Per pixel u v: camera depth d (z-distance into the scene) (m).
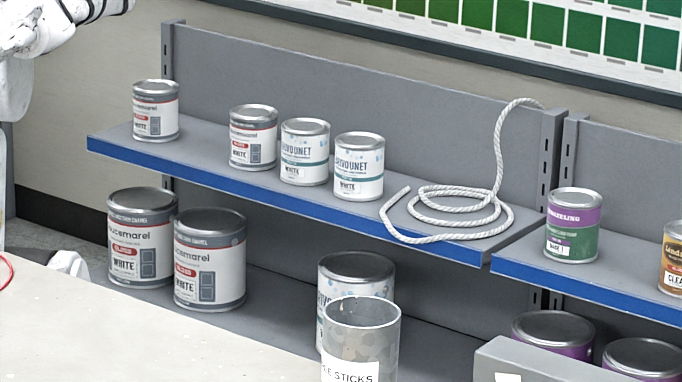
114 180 4.617
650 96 3.561
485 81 3.842
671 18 3.502
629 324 3.676
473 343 3.898
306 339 3.892
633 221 3.602
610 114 3.680
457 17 3.803
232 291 4.012
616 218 3.624
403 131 3.886
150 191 4.178
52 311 2.158
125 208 4.067
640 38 3.555
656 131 3.627
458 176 3.831
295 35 4.121
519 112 3.692
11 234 4.768
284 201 3.782
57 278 2.251
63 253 3.471
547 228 3.484
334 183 3.779
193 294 3.997
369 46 4.003
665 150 3.513
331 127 4.004
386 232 3.639
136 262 4.093
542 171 3.687
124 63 4.477
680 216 3.534
